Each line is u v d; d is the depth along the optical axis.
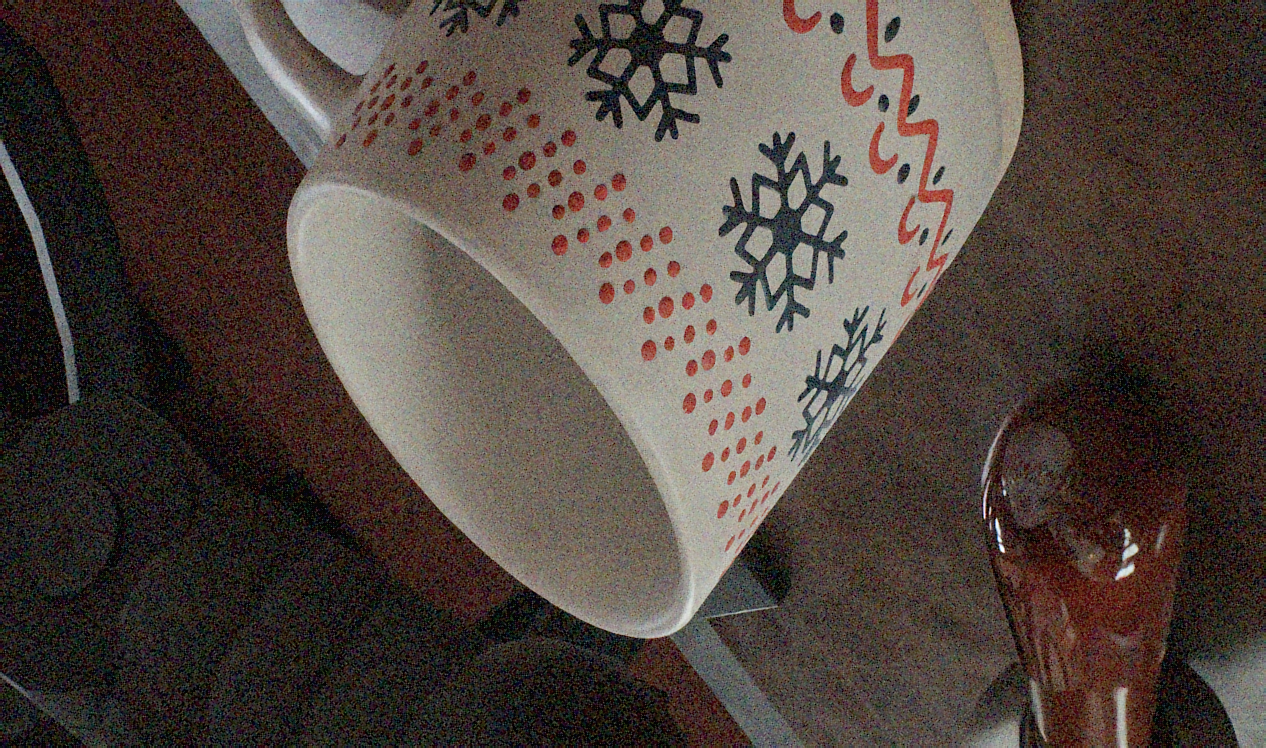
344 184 0.374
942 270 0.416
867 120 0.381
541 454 0.439
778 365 0.377
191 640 0.124
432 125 0.369
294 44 0.403
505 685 0.118
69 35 2.431
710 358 0.367
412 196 0.363
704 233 0.366
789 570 0.593
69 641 0.128
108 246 0.606
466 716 0.117
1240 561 0.463
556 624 0.613
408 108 0.374
